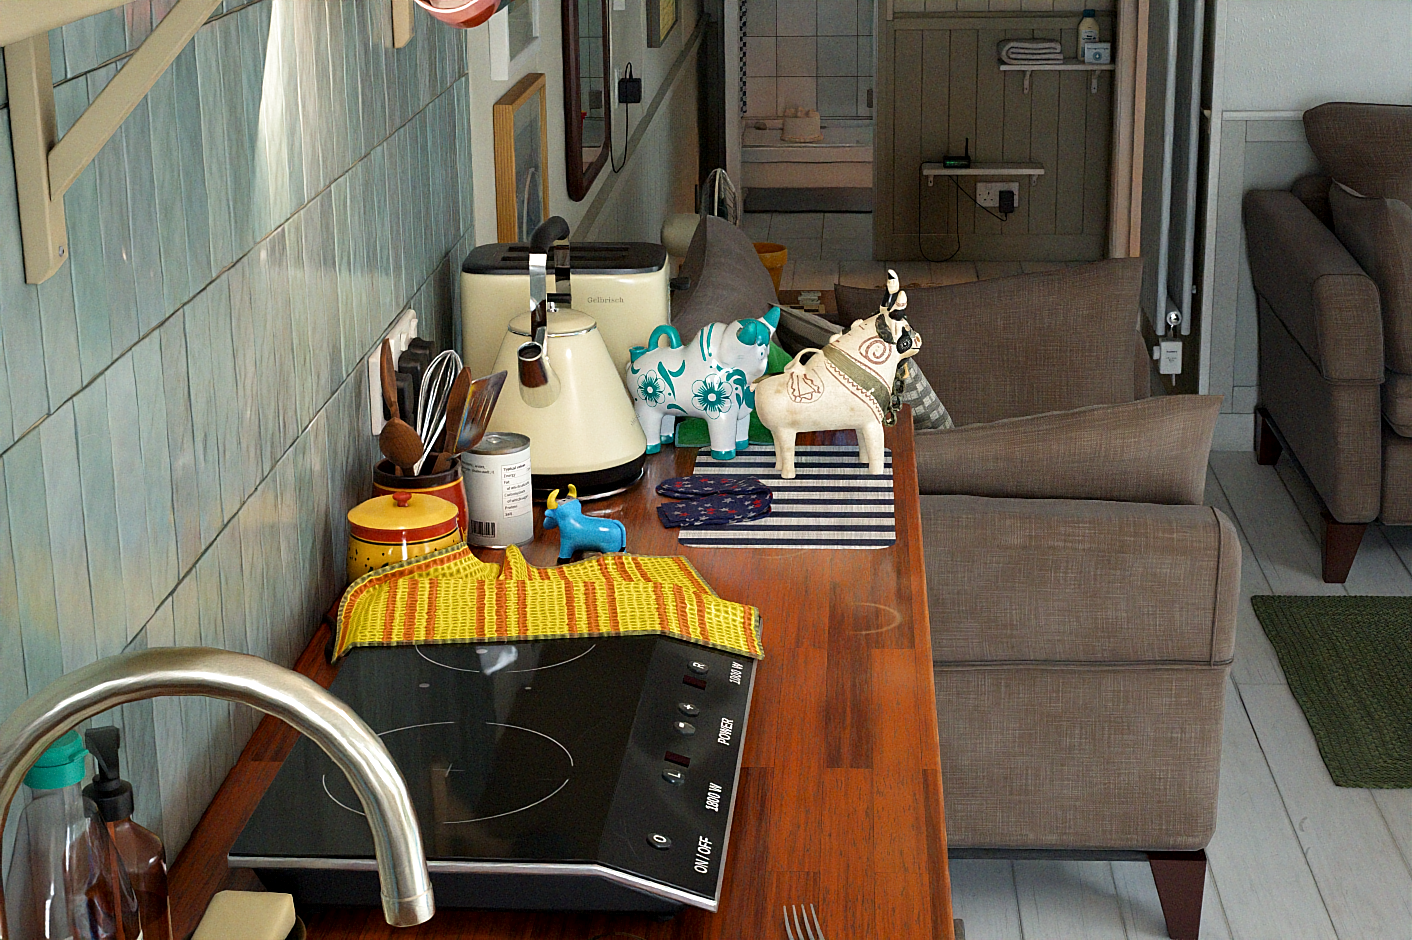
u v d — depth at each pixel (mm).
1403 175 5494
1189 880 3549
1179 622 3394
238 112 2012
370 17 2554
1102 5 8076
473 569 2335
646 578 2447
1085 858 3557
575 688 1996
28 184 1477
